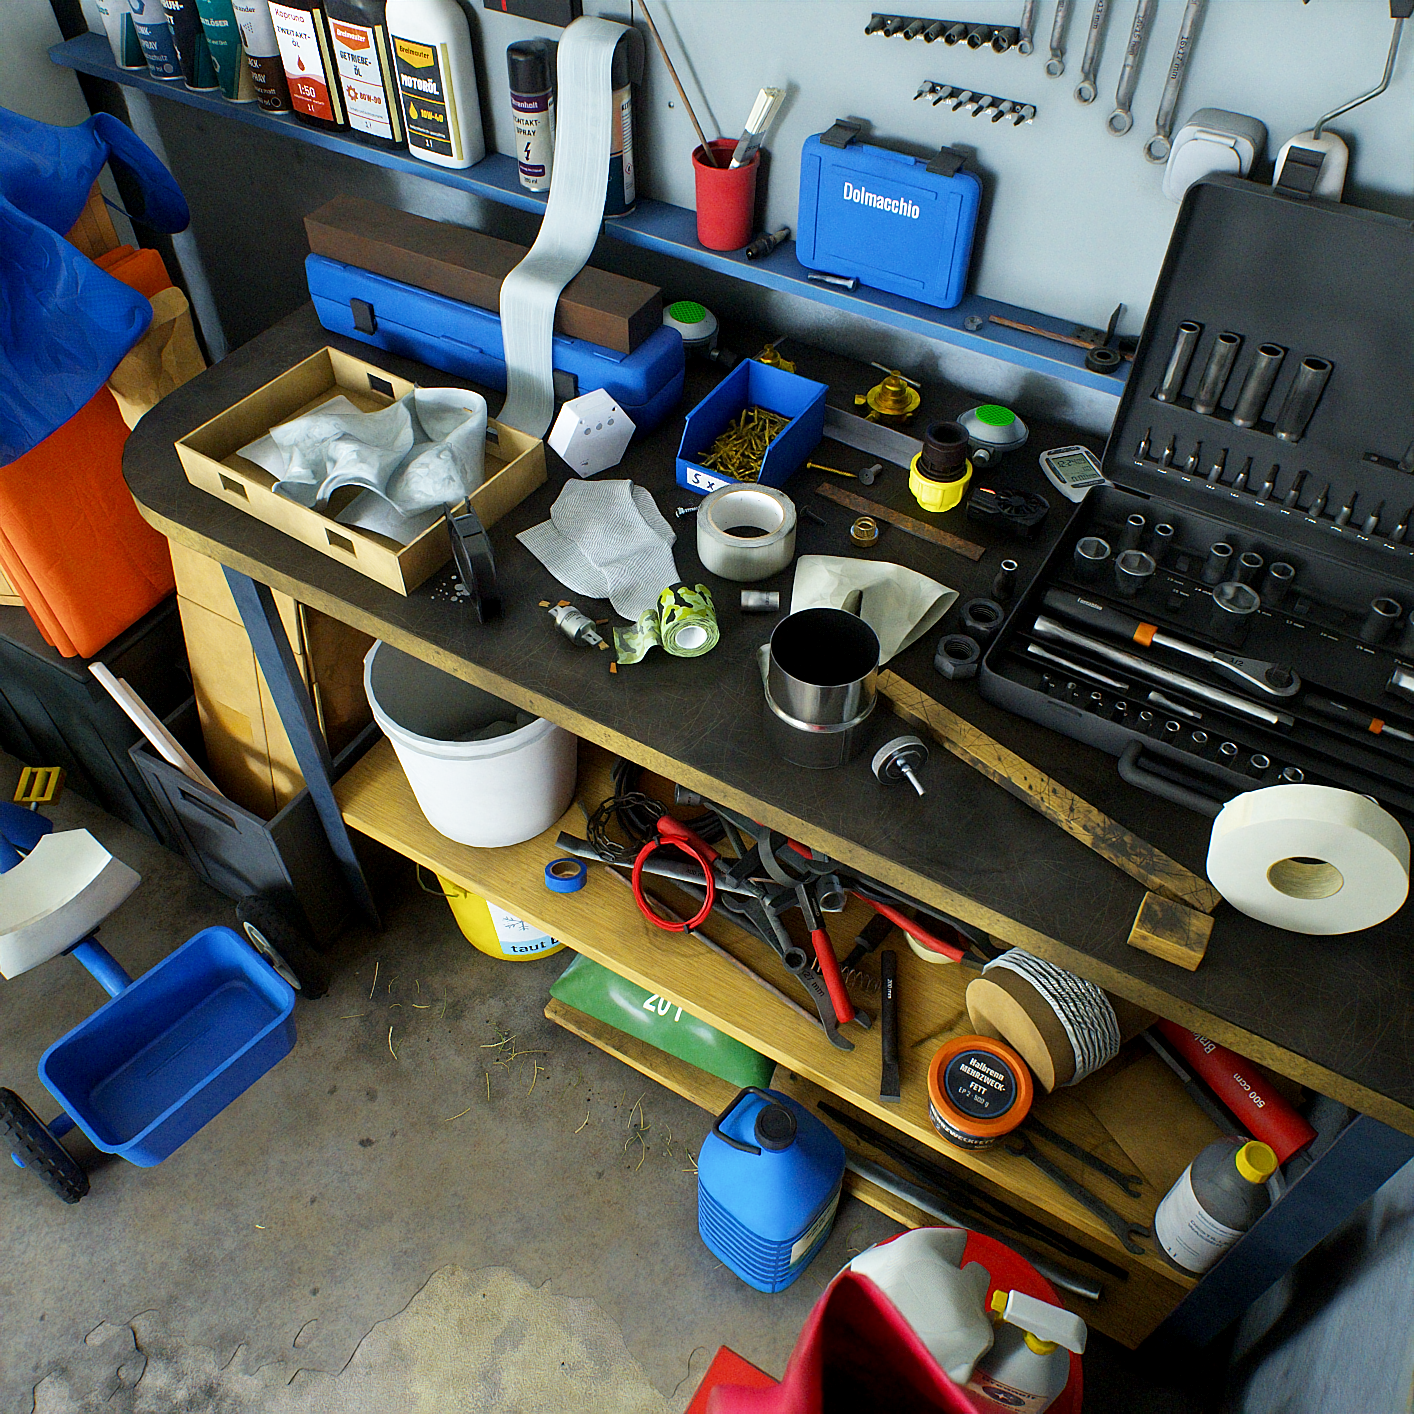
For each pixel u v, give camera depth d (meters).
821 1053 1.526
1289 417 1.192
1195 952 0.979
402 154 1.628
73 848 1.808
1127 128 1.196
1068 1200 1.409
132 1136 1.658
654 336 1.423
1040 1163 1.431
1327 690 1.181
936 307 1.387
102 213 1.610
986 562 1.316
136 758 1.815
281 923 1.801
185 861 2.093
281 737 1.796
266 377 1.536
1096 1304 1.589
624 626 1.251
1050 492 1.393
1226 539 1.290
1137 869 1.045
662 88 1.444
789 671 1.173
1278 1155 1.404
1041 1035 1.383
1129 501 1.321
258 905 1.821
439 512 1.361
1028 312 1.380
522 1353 1.596
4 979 1.946
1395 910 0.958
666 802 1.778
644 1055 1.811
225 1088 1.649
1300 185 1.077
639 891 1.646
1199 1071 1.477
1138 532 1.293
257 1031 1.758
